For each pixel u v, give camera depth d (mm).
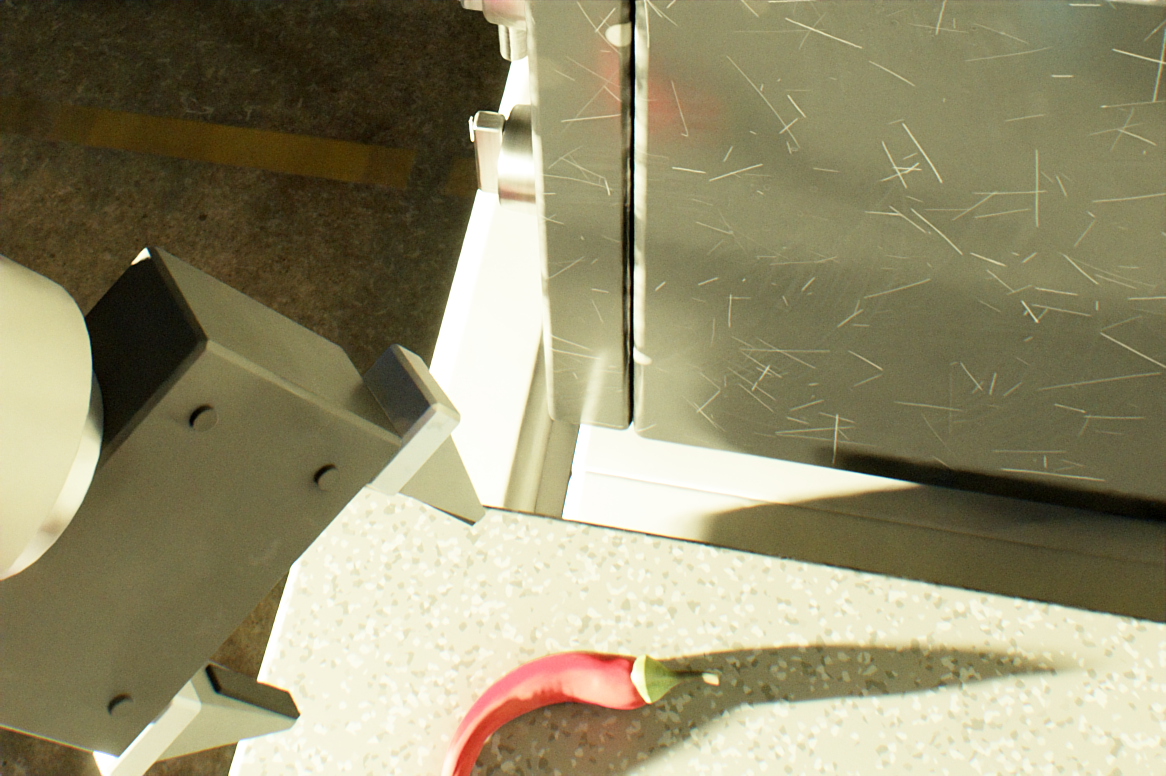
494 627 581
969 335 581
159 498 405
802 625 575
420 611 586
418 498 461
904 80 503
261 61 1978
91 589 408
